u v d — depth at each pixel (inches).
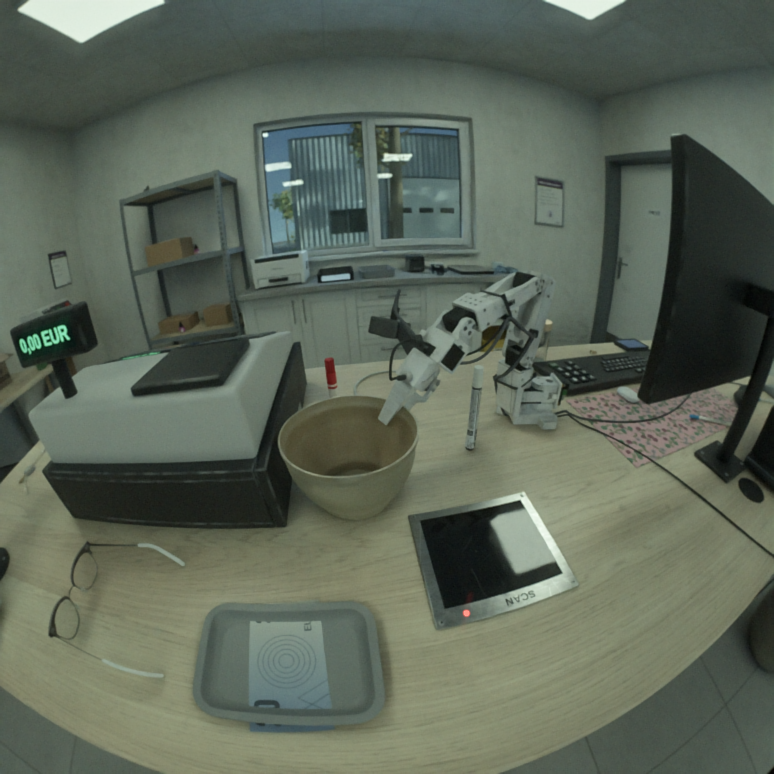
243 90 66.87
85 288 84.06
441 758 5.00
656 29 23.03
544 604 9.50
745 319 10.84
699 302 9.86
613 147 78.19
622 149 74.45
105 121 59.50
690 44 20.72
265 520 13.68
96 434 11.42
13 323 50.97
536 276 16.48
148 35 31.40
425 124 81.35
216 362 12.78
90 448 11.71
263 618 9.62
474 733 5.63
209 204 82.96
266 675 7.60
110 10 16.98
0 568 7.70
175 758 4.01
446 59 67.38
